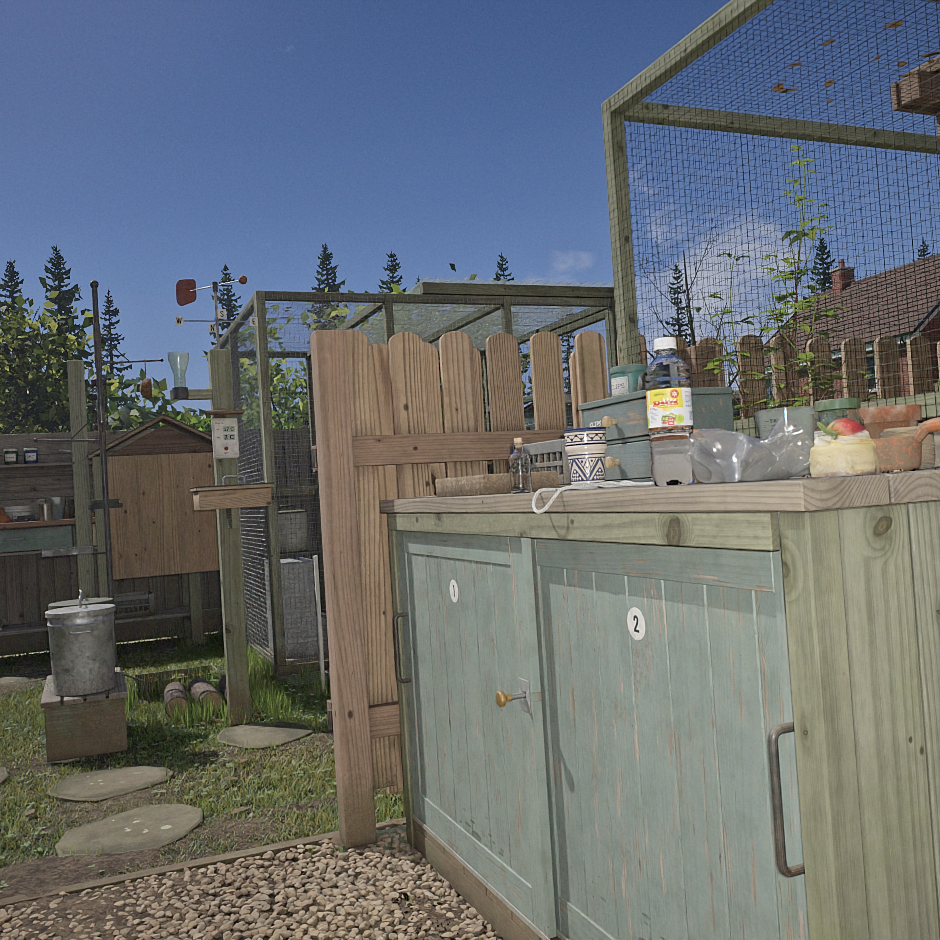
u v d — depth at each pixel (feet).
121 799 9.291
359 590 7.713
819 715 3.195
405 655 7.511
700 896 4.109
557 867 5.378
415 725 7.361
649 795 4.452
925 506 3.423
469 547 6.134
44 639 20.093
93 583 14.716
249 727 11.838
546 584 5.351
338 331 7.753
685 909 4.229
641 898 4.564
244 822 8.369
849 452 3.503
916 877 3.321
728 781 3.886
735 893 3.879
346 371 7.762
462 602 6.333
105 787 9.645
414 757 7.424
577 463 5.649
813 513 3.216
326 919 6.336
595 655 4.867
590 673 4.925
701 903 4.105
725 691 3.875
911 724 3.347
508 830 5.807
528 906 5.549
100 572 14.564
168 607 21.076
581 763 5.066
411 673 7.390
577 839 5.152
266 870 7.327
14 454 19.498
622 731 4.653
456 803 6.631
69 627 10.994
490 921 6.083
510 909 5.763
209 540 15.209
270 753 10.694
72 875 7.349
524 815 5.570
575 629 5.055
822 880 3.219
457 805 6.614
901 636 3.349
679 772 4.212
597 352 8.947
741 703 3.782
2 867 7.763
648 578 4.369
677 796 4.243
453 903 6.438
